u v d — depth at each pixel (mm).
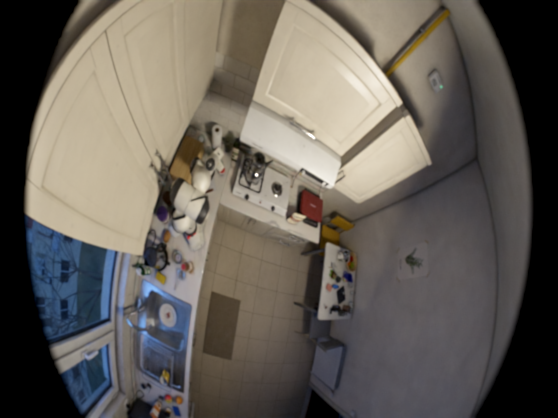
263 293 2129
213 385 1440
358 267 1969
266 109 712
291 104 674
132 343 617
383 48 495
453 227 748
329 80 522
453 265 670
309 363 2093
